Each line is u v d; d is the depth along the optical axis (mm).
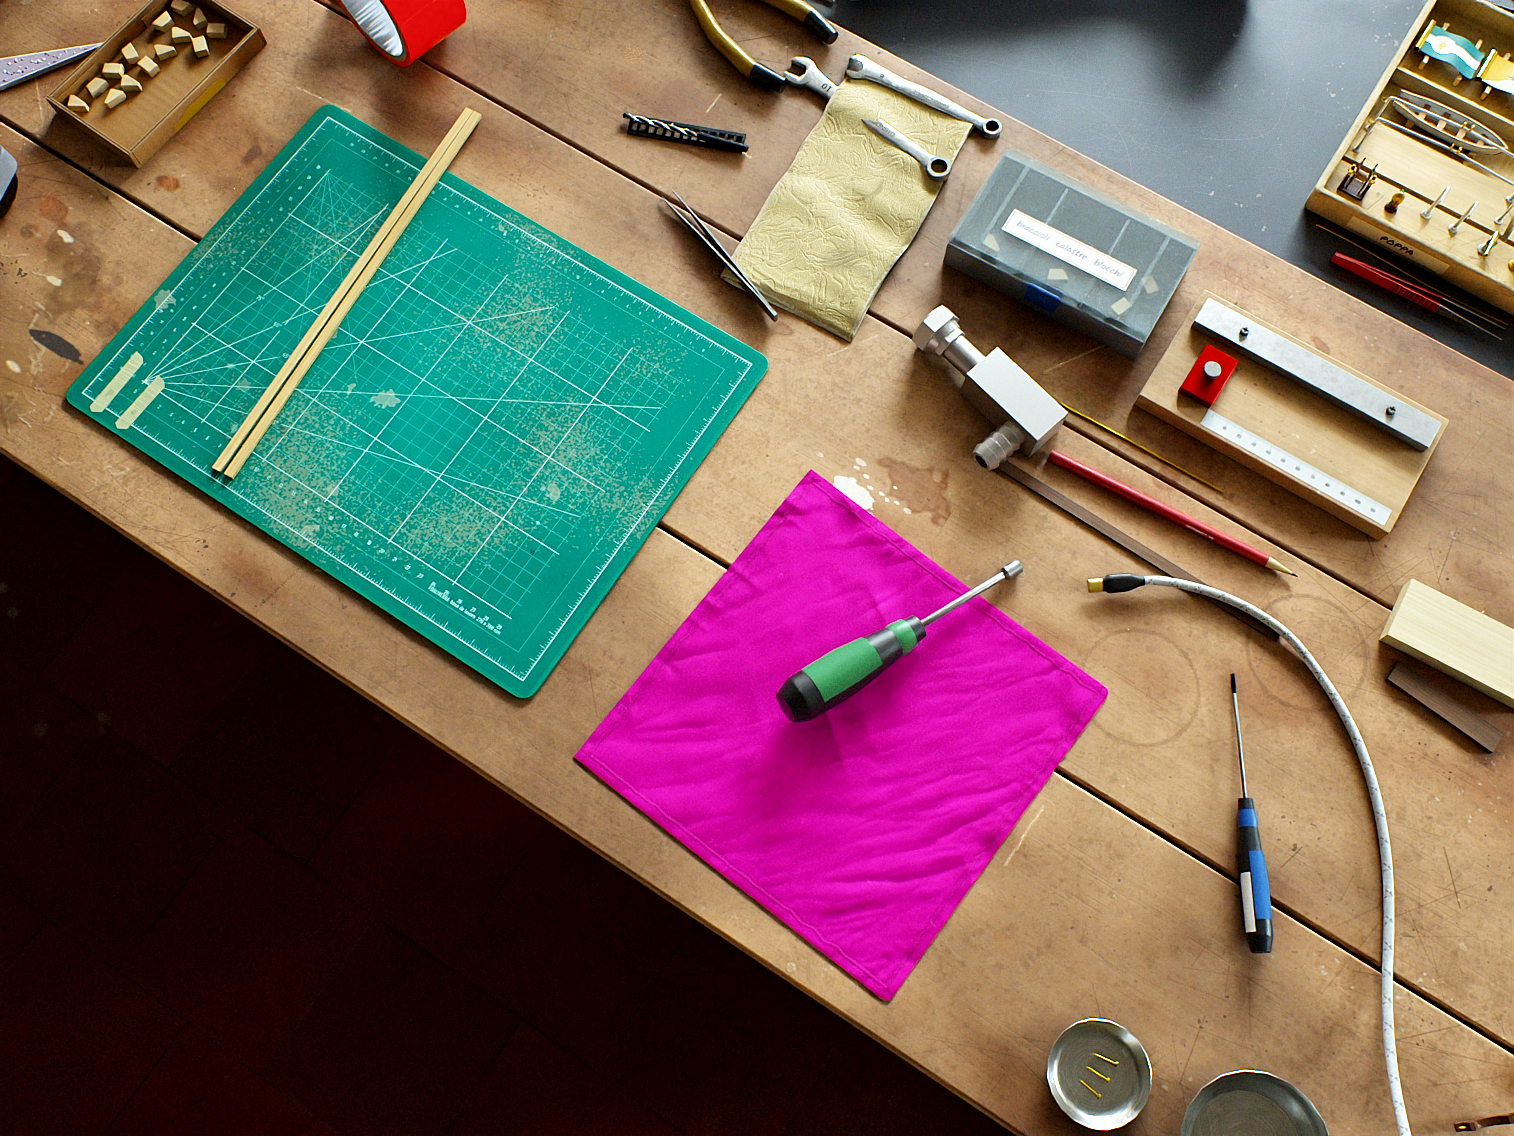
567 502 852
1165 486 859
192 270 904
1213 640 827
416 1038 1493
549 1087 1477
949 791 797
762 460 864
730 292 902
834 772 800
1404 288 917
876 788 797
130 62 954
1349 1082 747
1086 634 828
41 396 877
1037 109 973
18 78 950
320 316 890
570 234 916
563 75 957
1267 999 761
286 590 836
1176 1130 740
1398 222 930
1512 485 860
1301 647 819
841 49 964
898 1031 755
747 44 966
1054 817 793
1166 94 977
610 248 913
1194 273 908
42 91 952
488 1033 1495
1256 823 782
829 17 998
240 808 1572
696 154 936
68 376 882
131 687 1617
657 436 866
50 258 909
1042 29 995
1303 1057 752
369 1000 1505
